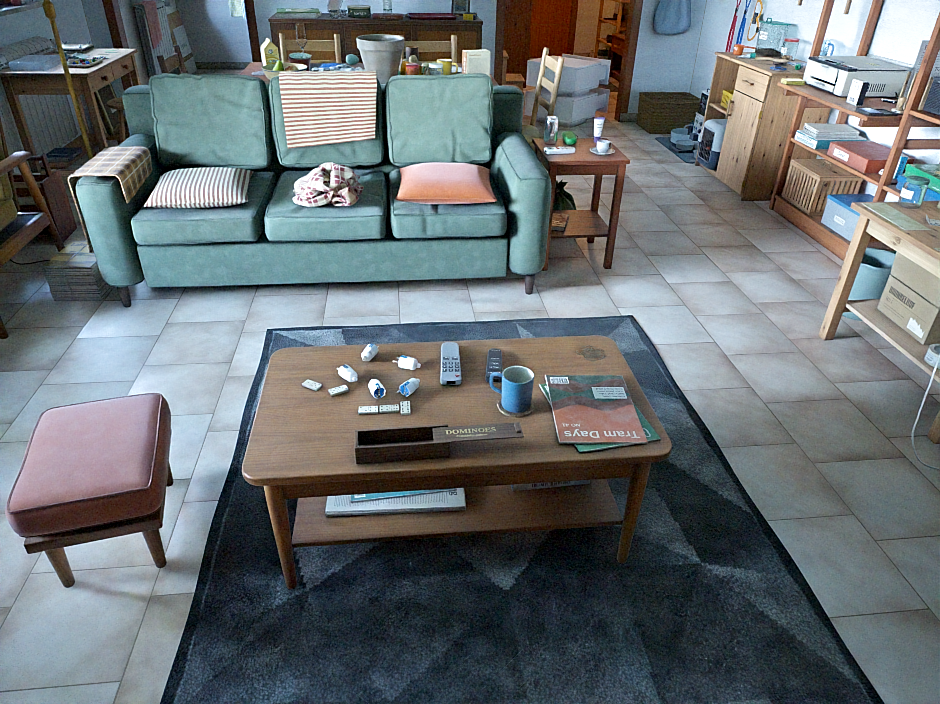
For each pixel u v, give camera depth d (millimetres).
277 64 3465
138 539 1858
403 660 1563
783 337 2878
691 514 1979
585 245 3676
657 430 1637
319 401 1706
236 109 3025
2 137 2877
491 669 1549
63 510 1548
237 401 2405
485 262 3013
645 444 1591
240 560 1798
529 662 1566
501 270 3044
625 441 1580
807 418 2396
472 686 1513
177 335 2779
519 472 1601
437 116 3136
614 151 3184
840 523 1969
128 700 1474
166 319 2888
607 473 1636
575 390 1752
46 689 1491
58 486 1579
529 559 1824
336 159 3165
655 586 1757
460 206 2904
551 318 2961
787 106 4051
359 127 3093
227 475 2075
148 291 3103
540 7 8687
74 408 1832
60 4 4807
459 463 1520
